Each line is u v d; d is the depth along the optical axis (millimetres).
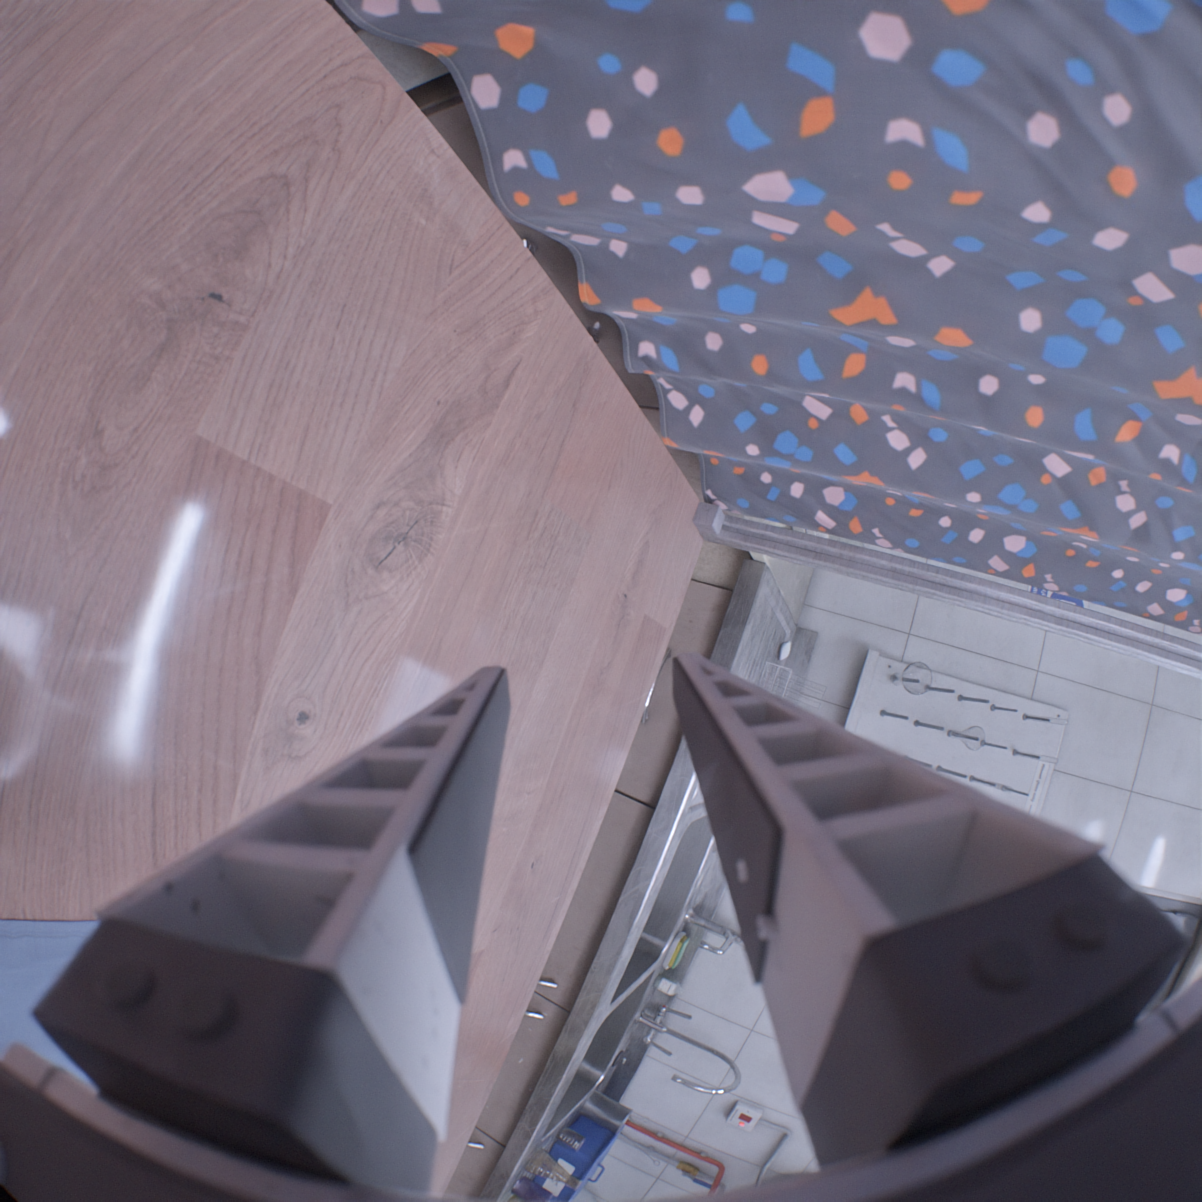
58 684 144
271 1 119
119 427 150
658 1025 1328
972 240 200
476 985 482
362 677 290
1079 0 71
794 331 345
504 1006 554
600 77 193
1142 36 67
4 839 118
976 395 311
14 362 106
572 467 417
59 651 143
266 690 236
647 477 527
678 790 992
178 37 99
